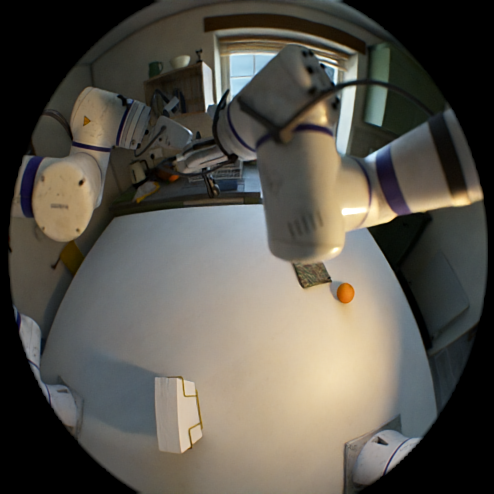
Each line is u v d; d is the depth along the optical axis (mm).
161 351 406
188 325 473
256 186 1028
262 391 344
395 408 217
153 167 1388
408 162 89
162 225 841
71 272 825
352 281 567
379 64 477
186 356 405
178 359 396
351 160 147
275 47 751
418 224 1040
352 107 944
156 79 664
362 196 142
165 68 748
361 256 656
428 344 815
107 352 364
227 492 137
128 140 213
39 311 423
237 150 213
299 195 134
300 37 621
